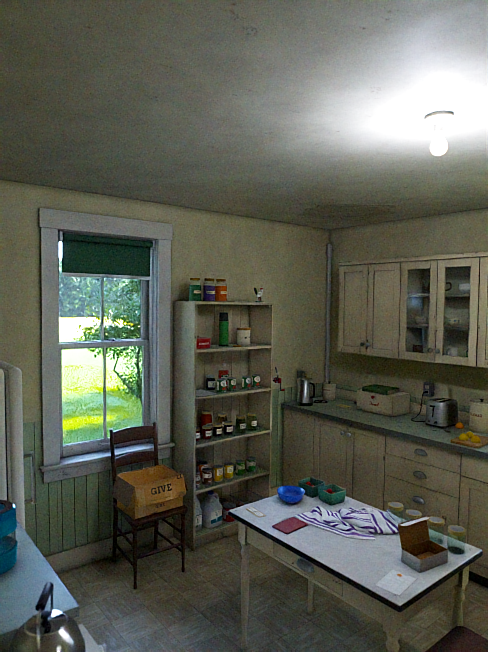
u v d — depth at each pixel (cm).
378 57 140.2
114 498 328.8
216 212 387.7
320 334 471.2
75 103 175.8
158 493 308.9
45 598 112.7
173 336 366.8
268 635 261.9
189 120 192.2
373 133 203.9
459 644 191.6
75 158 244.6
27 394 303.5
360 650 250.4
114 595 296.3
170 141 217.8
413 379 405.7
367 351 403.2
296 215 398.4
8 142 219.6
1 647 128.7
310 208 368.2
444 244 381.4
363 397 411.1
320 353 472.5
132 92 166.4
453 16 118.8
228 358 400.8
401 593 175.5
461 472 312.2
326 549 208.0
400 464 348.0
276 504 254.9
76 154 237.8
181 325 357.4
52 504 316.4
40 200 302.9
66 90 164.8
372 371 438.1
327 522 228.6
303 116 186.6
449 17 119.3
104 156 241.0
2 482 214.7
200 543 359.5
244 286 409.2
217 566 332.0
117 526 330.7
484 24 121.8
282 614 280.3
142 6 116.9
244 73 151.8
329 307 474.6
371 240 435.7
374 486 367.1
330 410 413.2
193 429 347.9
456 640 194.0
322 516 234.3
